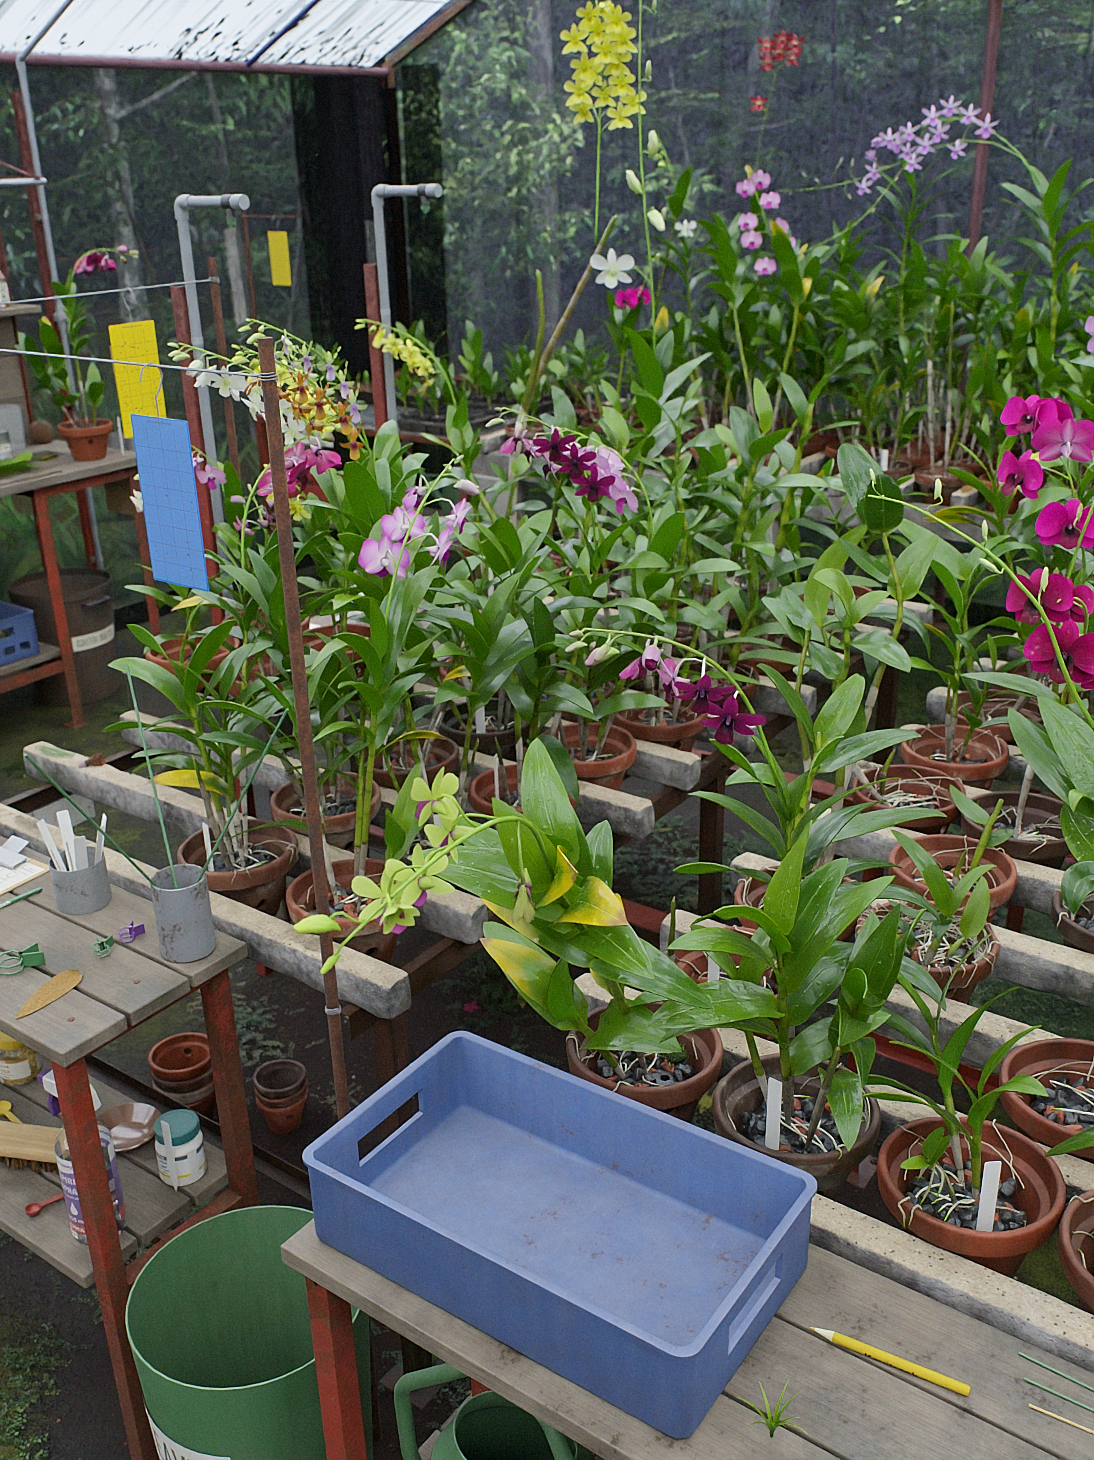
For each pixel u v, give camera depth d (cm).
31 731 461.1
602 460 215.0
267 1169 214.4
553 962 150.4
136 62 502.7
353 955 179.3
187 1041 271.1
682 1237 130.6
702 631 261.1
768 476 267.9
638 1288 124.9
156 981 174.8
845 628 172.3
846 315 454.2
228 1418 159.5
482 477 508.3
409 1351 209.9
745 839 374.8
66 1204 185.3
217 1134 222.3
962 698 251.1
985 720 249.3
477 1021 300.0
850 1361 117.6
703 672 120.5
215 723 206.6
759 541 245.0
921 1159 128.0
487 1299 119.0
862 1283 125.6
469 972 317.6
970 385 398.3
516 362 543.3
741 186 424.9
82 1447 203.5
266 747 168.7
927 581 580.8
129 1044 296.0
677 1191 134.4
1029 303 408.8
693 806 395.7
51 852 191.5
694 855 368.5
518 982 147.4
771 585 271.1
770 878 139.7
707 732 253.0
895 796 219.0
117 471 455.3
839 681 175.4
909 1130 140.9
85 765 237.2
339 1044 175.0
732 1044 159.6
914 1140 141.5
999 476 189.3
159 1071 260.5
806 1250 125.6
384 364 306.7
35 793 241.8
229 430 270.6
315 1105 275.4
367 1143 264.4
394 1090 138.2
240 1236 185.5
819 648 178.4
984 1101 130.1
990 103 464.4
